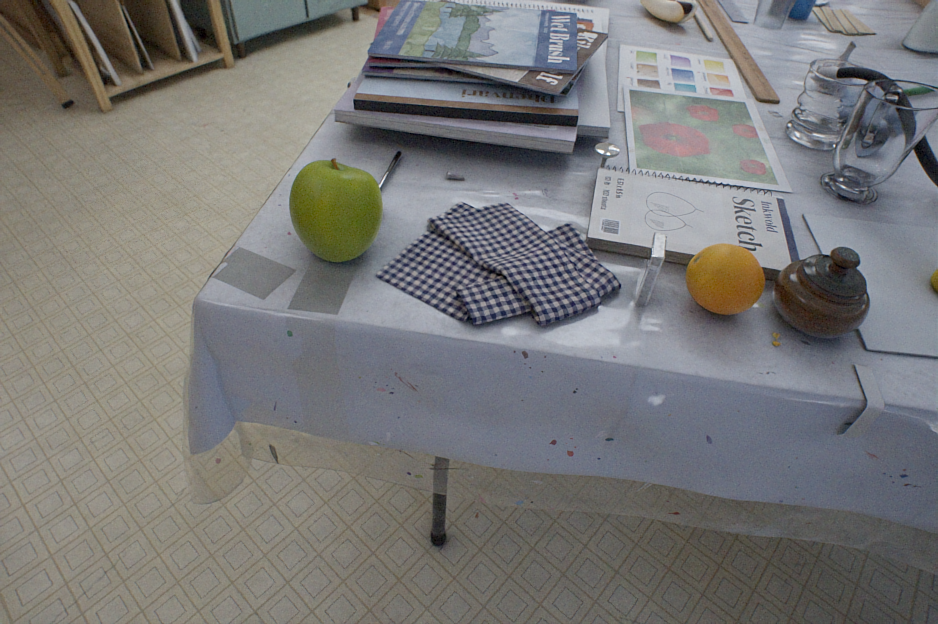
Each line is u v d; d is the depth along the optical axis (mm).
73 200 1845
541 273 547
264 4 2546
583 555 1084
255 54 2697
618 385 499
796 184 703
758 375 487
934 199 690
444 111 696
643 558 1082
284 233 607
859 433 489
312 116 2278
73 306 1507
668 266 586
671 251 578
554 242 582
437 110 696
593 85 811
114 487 1150
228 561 1056
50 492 1136
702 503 1164
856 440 506
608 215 617
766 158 740
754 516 1144
